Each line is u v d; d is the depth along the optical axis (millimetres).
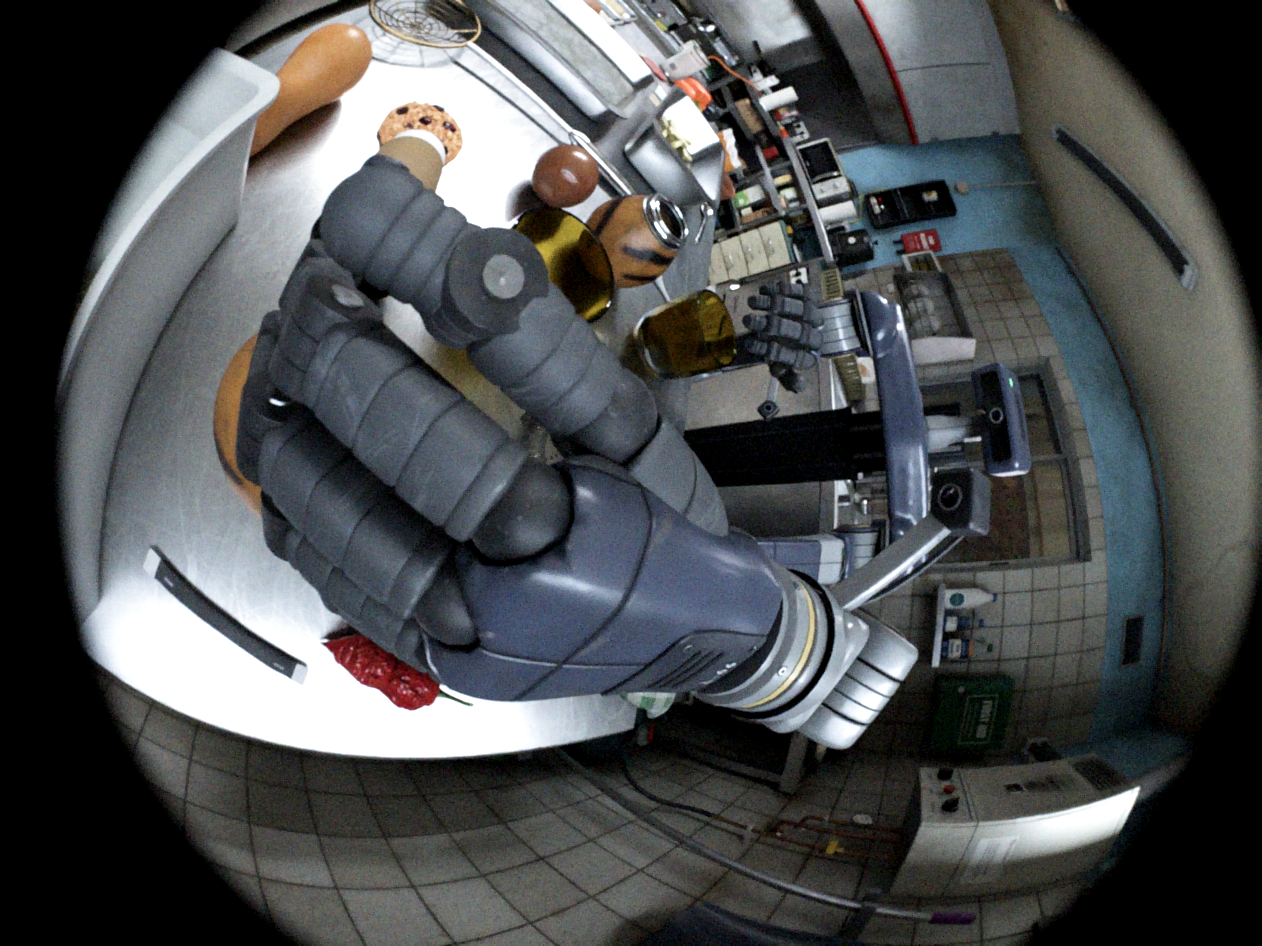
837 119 1757
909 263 1783
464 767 700
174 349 56
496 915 223
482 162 209
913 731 1055
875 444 688
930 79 953
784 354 279
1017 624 964
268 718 78
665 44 1384
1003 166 1191
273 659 91
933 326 1572
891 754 1049
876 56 980
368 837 270
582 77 246
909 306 1647
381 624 52
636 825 631
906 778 807
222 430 60
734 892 378
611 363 63
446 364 200
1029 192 1148
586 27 280
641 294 371
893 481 545
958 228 1607
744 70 1533
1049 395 1187
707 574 71
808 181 1912
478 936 157
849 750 1161
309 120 85
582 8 245
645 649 67
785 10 1184
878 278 2011
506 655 51
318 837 183
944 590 1110
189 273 51
